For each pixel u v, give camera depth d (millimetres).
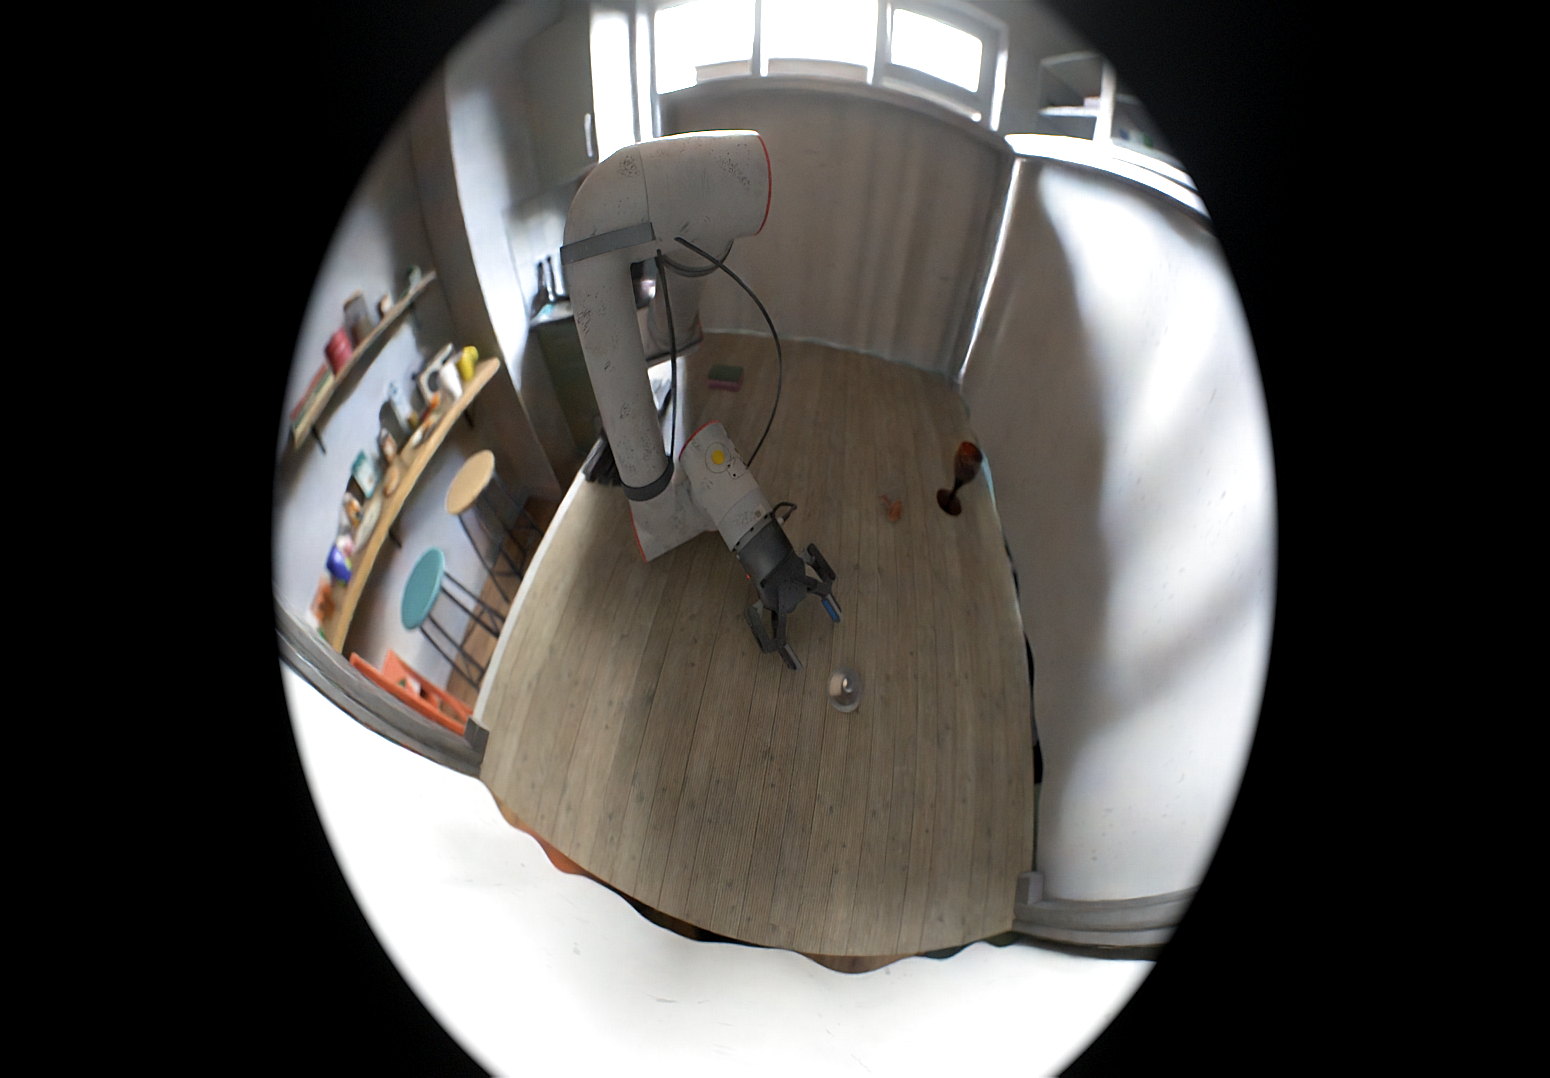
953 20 380
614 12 384
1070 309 371
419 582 706
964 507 665
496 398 1245
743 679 473
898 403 856
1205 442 109
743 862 341
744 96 512
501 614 1354
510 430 1402
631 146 190
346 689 102
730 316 1033
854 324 959
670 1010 131
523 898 163
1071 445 402
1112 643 272
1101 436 325
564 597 523
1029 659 648
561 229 1153
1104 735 253
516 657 453
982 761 397
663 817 363
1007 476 635
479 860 172
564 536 593
